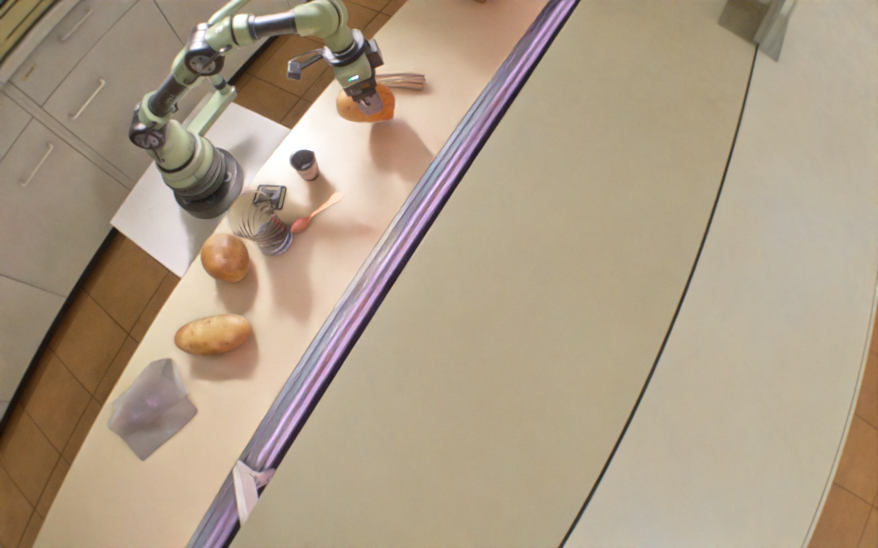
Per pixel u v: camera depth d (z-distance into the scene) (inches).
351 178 31.22
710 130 15.40
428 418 12.61
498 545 11.46
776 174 14.83
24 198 44.43
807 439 11.87
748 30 17.21
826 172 14.87
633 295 13.55
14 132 39.19
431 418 12.61
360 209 30.48
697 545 11.13
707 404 12.44
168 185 34.16
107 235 63.78
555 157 15.05
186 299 28.81
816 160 15.04
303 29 21.99
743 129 15.44
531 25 35.43
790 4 14.94
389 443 12.41
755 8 17.75
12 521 50.85
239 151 40.56
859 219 14.22
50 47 38.27
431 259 14.03
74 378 58.45
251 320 28.31
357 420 12.62
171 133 30.62
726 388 12.56
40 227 48.67
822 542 48.33
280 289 28.91
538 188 14.70
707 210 14.39
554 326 13.33
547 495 11.85
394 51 34.73
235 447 25.86
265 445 25.89
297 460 12.27
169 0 49.81
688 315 13.31
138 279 63.20
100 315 61.53
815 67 16.65
